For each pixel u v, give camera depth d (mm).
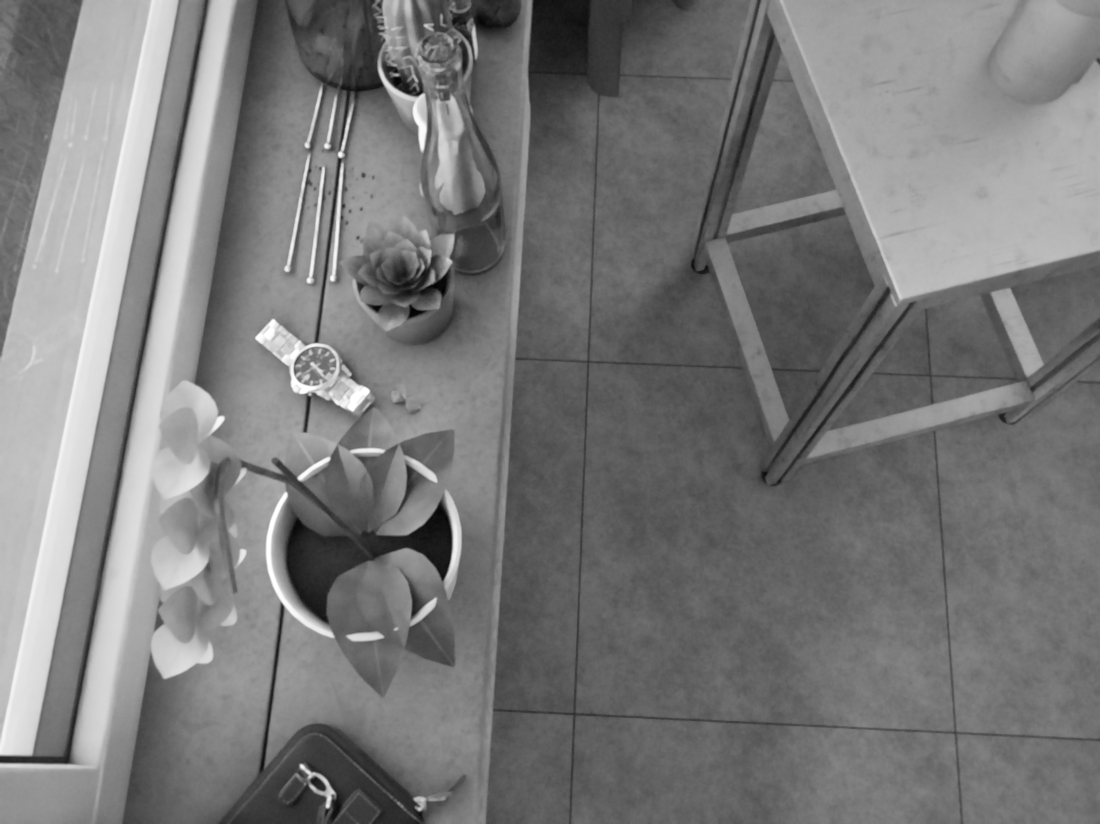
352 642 700
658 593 1766
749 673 1723
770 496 1817
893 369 1888
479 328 892
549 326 1922
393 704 795
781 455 1671
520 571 1781
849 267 1953
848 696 1710
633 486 1825
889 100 1164
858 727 1695
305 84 971
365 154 947
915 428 1708
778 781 1670
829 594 1762
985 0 1205
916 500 1812
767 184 2010
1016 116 1156
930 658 1728
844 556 1782
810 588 1766
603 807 1660
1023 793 1660
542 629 1749
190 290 857
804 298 1934
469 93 925
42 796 648
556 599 1765
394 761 782
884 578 1770
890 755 1680
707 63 2099
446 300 828
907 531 1795
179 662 416
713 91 2078
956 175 1134
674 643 1740
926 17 1199
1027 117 1155
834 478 1826
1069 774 1668
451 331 891
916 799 1659
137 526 785
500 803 1664
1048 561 1776
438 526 741
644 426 1859
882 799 1660
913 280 1095
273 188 937
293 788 748
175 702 797
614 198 2005
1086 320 1914
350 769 754
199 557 415
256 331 893
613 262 1962
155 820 771
